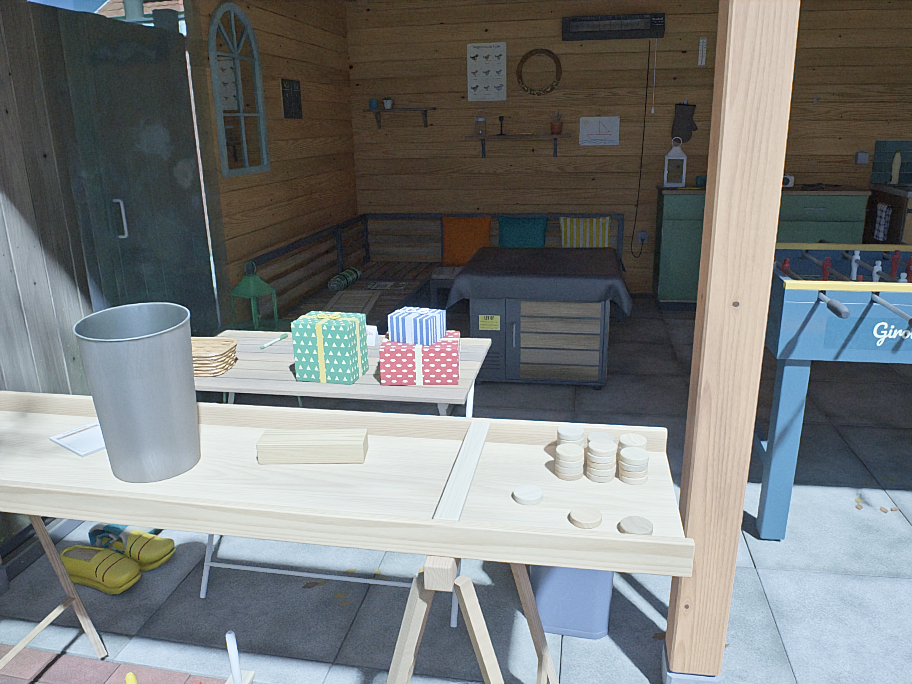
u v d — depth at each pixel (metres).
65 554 2.185
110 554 2.161
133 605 2.065
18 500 1.199
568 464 1.254
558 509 1.172
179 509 1.136
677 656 1.630
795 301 2.032
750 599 2.031
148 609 2.047
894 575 2.109
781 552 2.249
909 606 1.968
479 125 5.384
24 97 2.345
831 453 2.907
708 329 1.382
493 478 1.280
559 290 3.465
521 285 3.492
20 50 2.315
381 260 5.868
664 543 0.992
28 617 2.012
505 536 1.037
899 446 2.948
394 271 5.398
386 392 1.742
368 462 1.353
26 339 2.404
